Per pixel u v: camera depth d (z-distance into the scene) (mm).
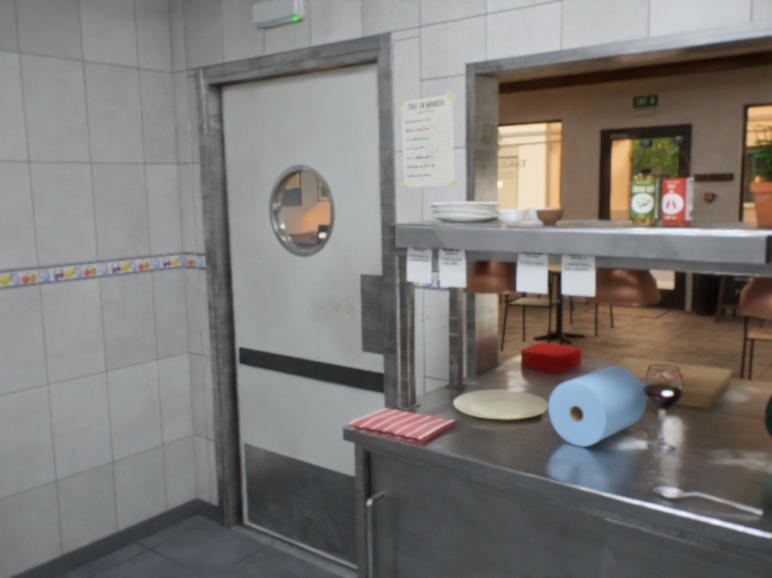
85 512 3116
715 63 7822
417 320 2603
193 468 3550
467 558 1822
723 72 8388
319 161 2878
